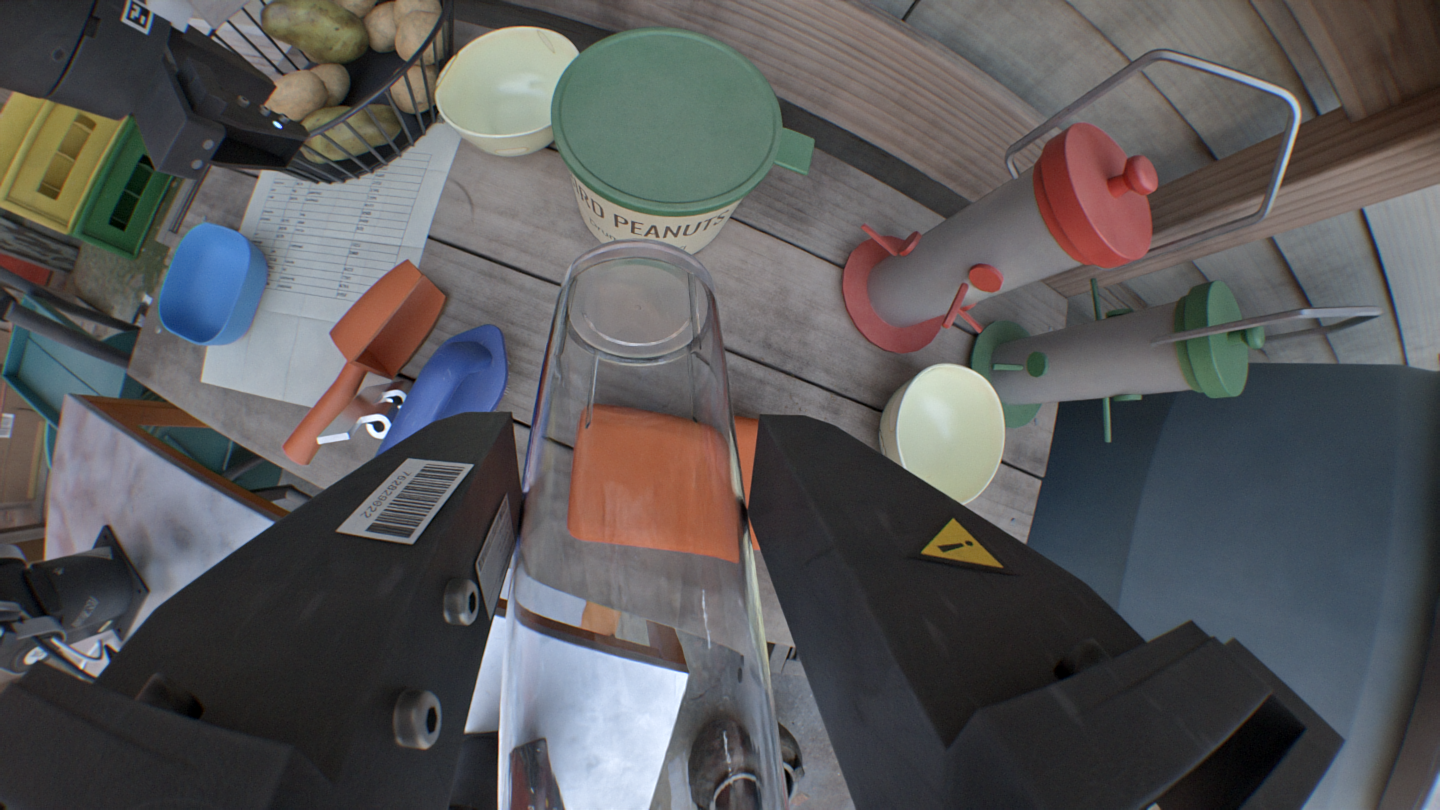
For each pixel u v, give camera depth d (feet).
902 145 1.408
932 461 1.363
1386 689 0.380
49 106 1.196
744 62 0.945
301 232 1.016
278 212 0.998
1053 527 1.578
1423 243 0.606
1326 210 0.636
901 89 1.181
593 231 1.177
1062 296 1.637
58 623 0.451
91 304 2.480
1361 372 0.774
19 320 0.561
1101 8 0.806
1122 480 1.362
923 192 1.898
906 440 1.358
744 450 1.102
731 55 0.944
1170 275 1.620
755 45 1.200
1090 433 1.641
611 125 0.865
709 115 0.917
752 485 0.331
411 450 0.226
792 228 1.365
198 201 0.919
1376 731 0.367
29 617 0.366
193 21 1.444
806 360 1.336
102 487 0.759
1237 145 0.903
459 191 1.144
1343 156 0.513
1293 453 0.834
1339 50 0.383
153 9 0.245
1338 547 0.615
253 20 0.771
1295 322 1.358
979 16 1.020
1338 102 0.556
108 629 0.672
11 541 1.486
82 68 0.191
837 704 0.174
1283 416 0.923
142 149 2.330
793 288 1.347
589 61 0.866
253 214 0.974
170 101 0.299
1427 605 0.352
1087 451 1.594
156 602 0.786
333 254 1.040
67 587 0.518
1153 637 1.051
